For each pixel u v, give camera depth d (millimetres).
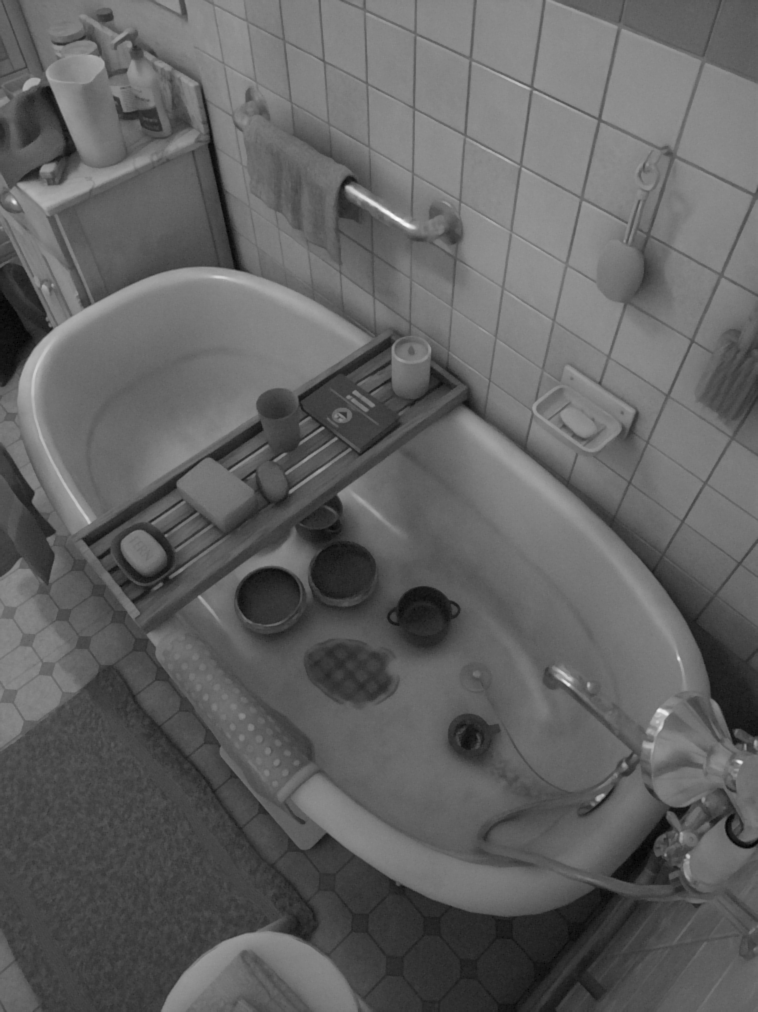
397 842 996
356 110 1207
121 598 1171
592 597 1329
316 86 1249
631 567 1231
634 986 762
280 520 1252
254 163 1394
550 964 1397
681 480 1136
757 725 1372
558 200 1000
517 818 1335
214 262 1877
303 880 1487
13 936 1419
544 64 891
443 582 1678
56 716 1669
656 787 461
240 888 1473
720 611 1248
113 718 1672
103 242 1622
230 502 1245
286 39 1234
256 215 1686
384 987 1379
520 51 905
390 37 1054
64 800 1571
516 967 1395
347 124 1246
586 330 1105
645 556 1320
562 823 1154
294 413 1283
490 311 1251
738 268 855
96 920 1440
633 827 1001
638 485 1221
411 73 1066
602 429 1158
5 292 2172
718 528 1136
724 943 625
